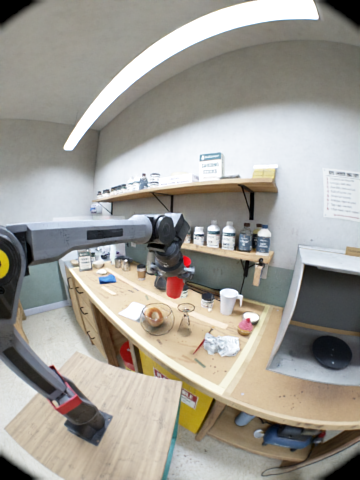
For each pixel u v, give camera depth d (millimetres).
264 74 537
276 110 582
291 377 286
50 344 1121
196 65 807
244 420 381
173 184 867
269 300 757
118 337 1141
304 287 509
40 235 124
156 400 261
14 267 89
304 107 473
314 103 426
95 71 755
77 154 1801
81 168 1902
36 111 994
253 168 725
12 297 84
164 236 309
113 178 1685
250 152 739
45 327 1346
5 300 78
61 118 1352
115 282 1012
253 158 736
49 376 113
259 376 327
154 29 405
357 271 225
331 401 132
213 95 796
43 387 95
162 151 1152
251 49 497
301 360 333
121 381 308
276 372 322
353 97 237
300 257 402
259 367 363
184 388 453
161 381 326
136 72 538
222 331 573
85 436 101
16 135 1019
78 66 620
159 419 204
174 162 1087
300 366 309
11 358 74
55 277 1797
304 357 340
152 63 479
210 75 764
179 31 267
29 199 1410
